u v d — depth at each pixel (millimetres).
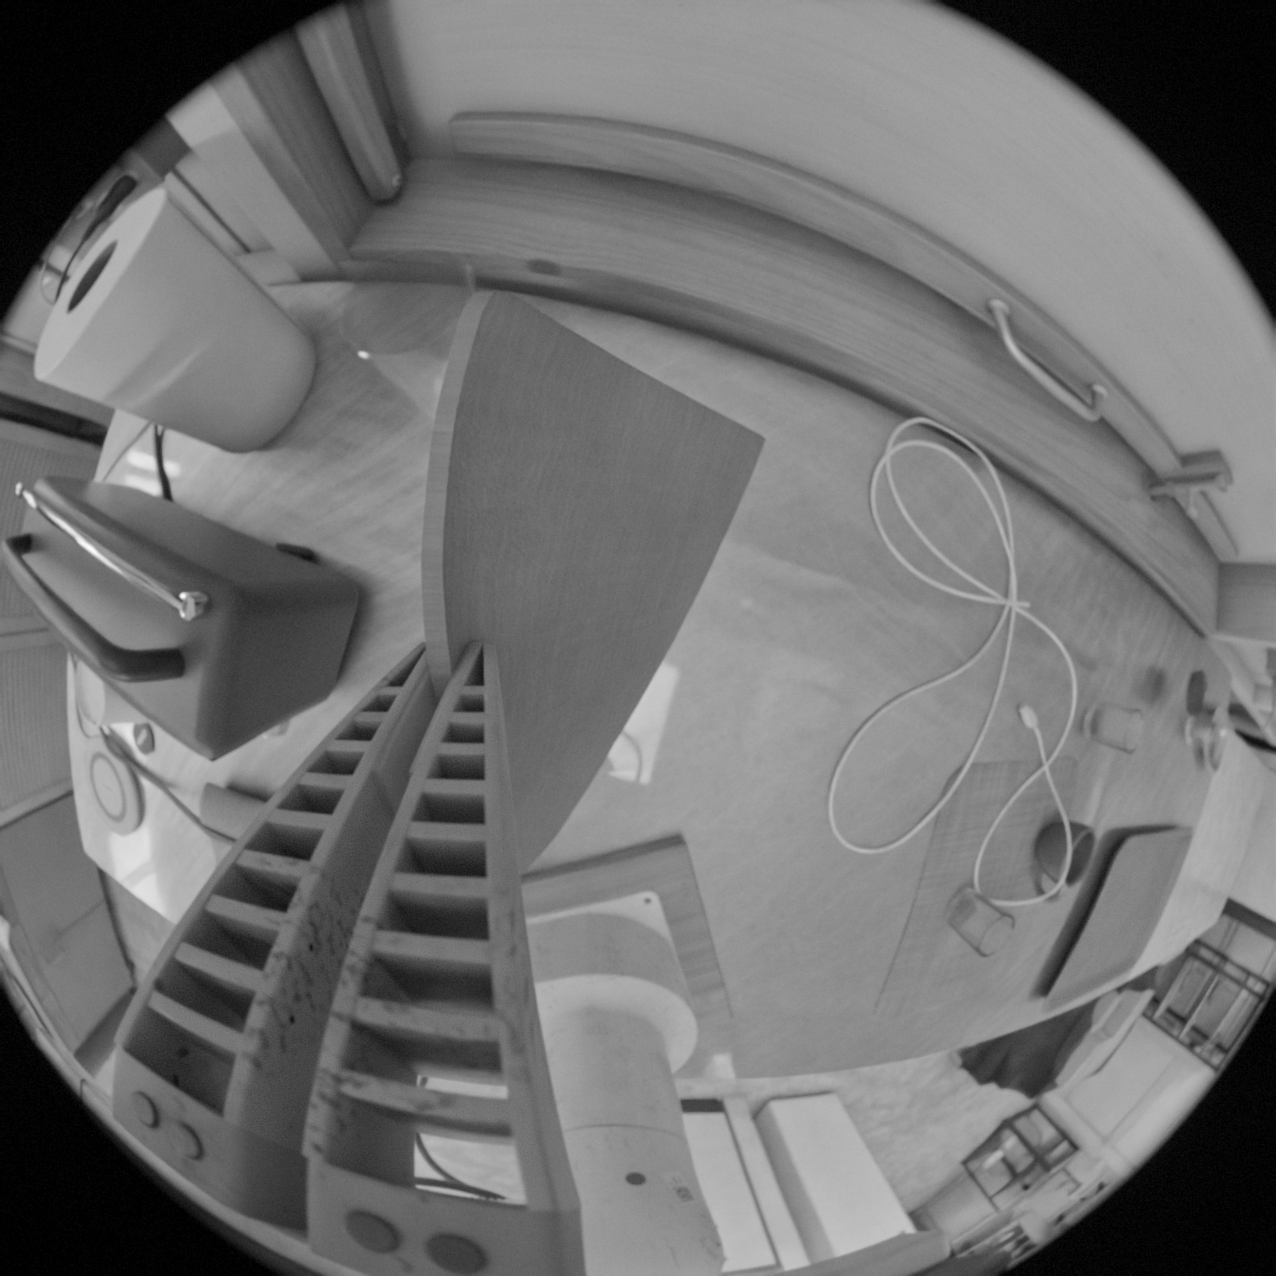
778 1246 656
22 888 494
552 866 349
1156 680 410
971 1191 1675
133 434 277
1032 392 316
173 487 291
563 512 131
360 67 95
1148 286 136
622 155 232
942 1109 1634
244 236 261
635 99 182
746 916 368
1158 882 458
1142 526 343
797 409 338
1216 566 375
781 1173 1095
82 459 780
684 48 127
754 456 228
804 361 344
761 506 342
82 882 895
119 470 278
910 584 358
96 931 905
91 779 286
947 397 308
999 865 394
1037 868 402
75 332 76
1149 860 443
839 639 355
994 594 364
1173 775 436
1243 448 175
